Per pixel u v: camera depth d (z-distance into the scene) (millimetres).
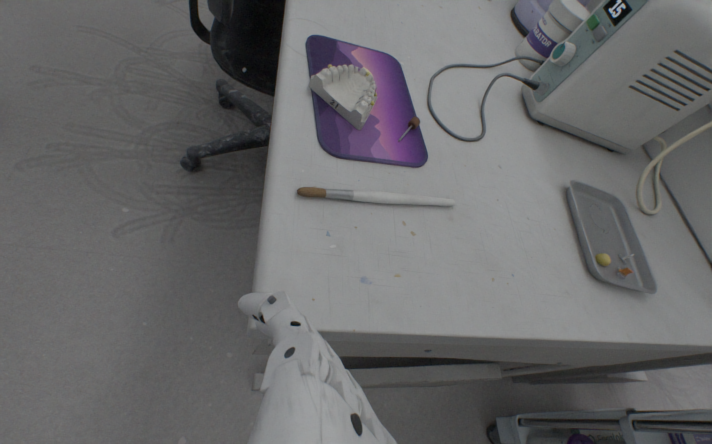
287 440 74
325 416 81
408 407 1086
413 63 468
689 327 423
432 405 1118
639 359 568
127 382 853
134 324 915
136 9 1432
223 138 1150
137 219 1042
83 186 1028
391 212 328
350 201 315
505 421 1033
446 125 429
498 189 408
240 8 859
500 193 406
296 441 74
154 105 1250
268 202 285
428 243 327
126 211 1041
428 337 290
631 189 537
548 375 1200
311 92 364
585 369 1031
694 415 841
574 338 341
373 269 291
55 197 986
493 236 366
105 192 1044
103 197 1035
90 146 1092
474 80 510
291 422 78
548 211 425
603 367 984
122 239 1001
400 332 273
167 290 983
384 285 287
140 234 1026
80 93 1164
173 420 852
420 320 285
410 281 299
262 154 1329
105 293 923
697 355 794
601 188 503
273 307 130
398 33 491
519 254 368
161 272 999
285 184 297
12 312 832
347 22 454
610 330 367
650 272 419
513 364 855
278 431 77
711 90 454
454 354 416
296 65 375
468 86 495
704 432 621
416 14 539
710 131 535
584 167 513
